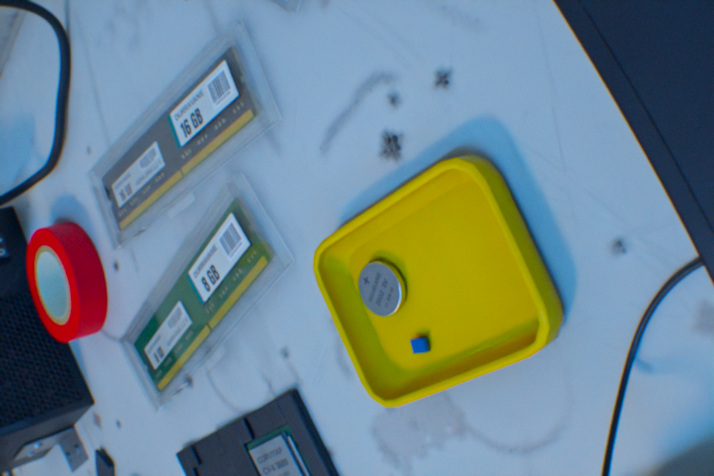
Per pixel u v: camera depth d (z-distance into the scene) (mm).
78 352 469
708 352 198
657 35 115
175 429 403
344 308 282
